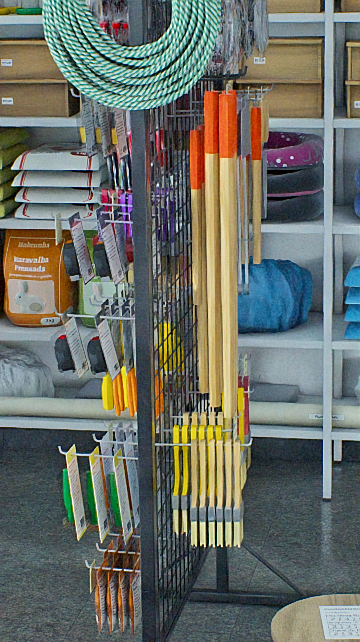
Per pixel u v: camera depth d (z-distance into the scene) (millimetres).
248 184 3833
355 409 5078
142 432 3264
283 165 4919
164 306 3680
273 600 4317
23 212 5114
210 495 3325
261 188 3905
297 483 5298
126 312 3448
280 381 5495
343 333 5100
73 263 3293
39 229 5284
